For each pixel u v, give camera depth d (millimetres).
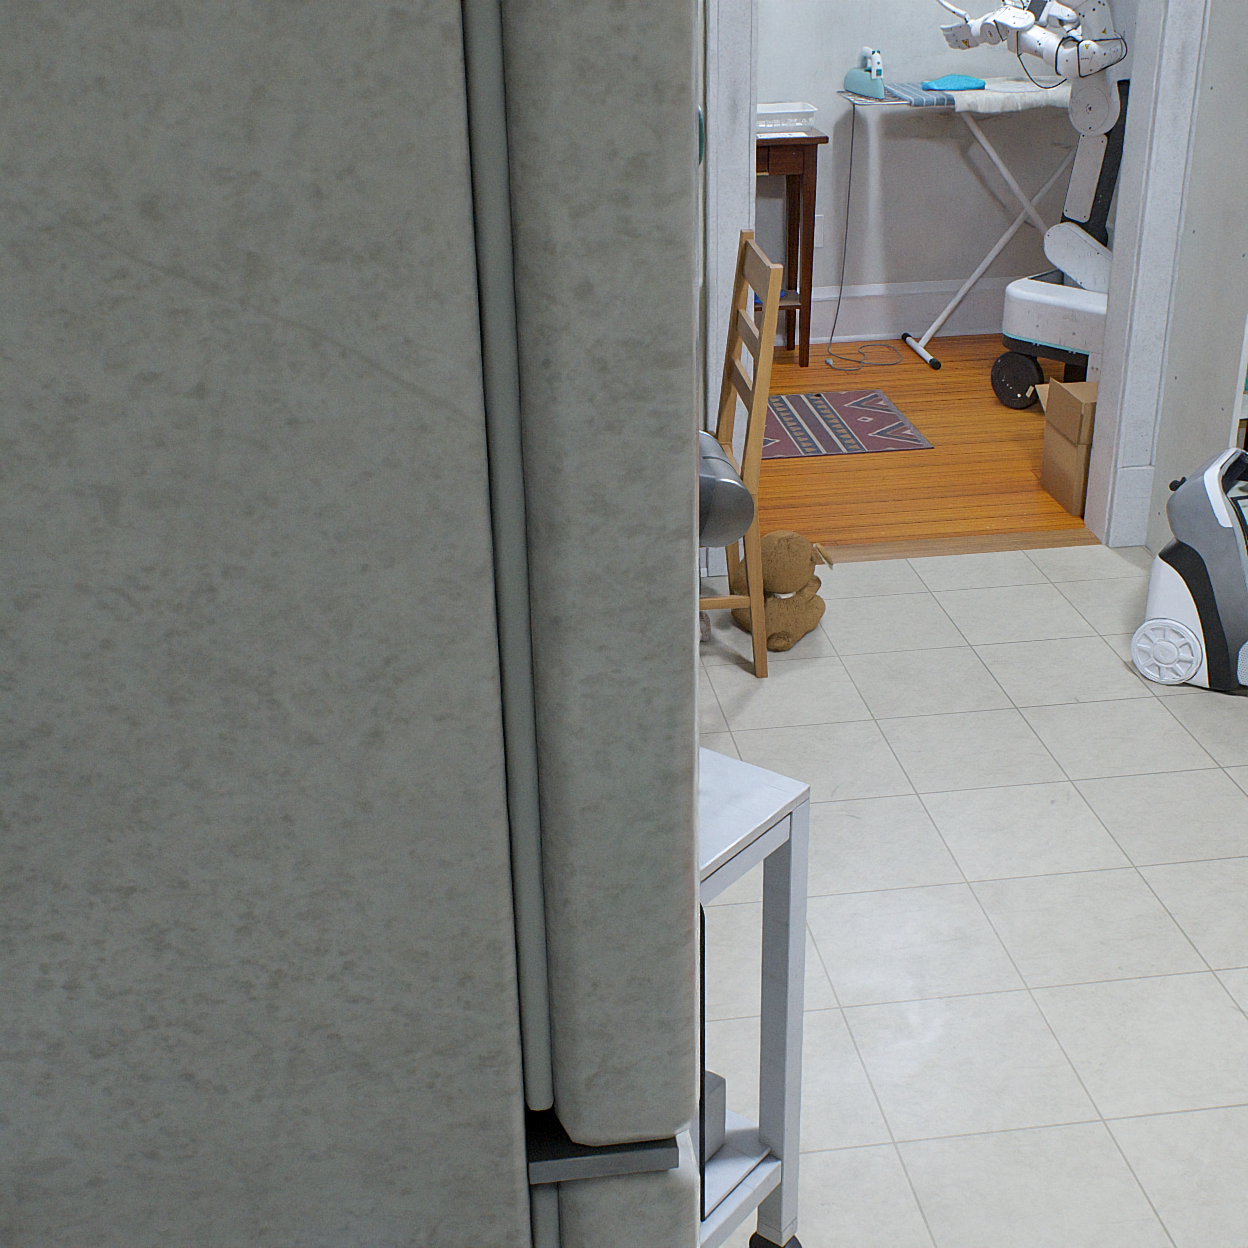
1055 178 5752
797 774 3299
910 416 5310
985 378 5661
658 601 560
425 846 588
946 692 3601
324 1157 639
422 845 588
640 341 522
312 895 590
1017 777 3272
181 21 467
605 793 589
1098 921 2835
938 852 3037
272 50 473
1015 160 5931
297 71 477
